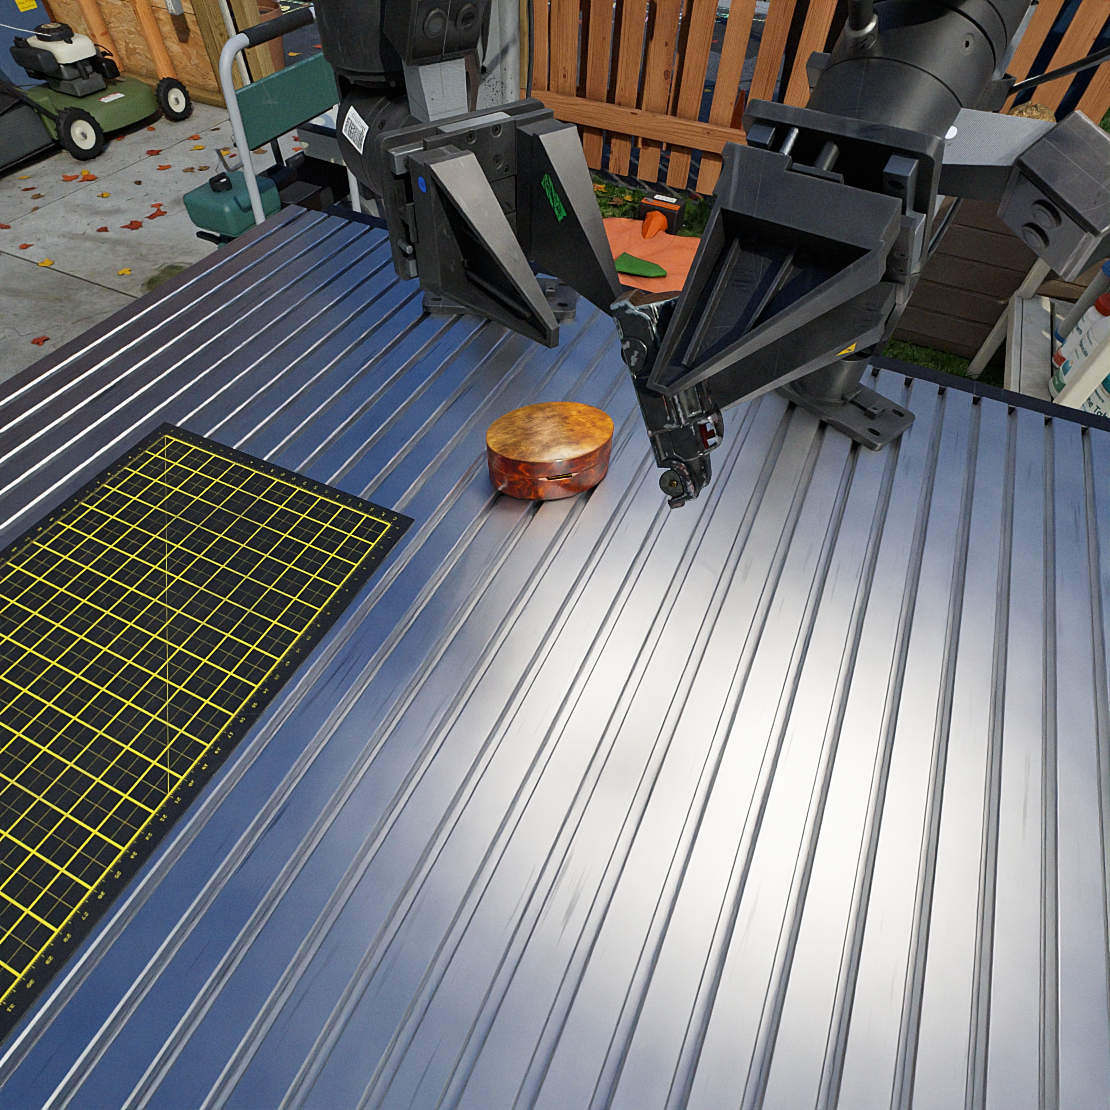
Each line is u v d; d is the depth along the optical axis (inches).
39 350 83.61
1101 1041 14.43
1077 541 23.44
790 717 18.96
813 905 15.95
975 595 21.83
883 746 18.99
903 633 21.39
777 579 22.13
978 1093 13.99
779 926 15.65
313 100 64.01
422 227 12.86
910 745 18.54
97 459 24.75
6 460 24.51
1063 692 19.71
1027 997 14.90
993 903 16.13
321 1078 13.66
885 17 9.33
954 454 26.07
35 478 23.81
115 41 138.23
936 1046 14.30
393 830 16.73
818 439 27.08
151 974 14.96
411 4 11.21
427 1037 14.14
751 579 21.97
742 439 26.93
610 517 23.48
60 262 96.65
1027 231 9.78
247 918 15.42
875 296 11.39
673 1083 13.82
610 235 102.63
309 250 34.61
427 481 24.35
